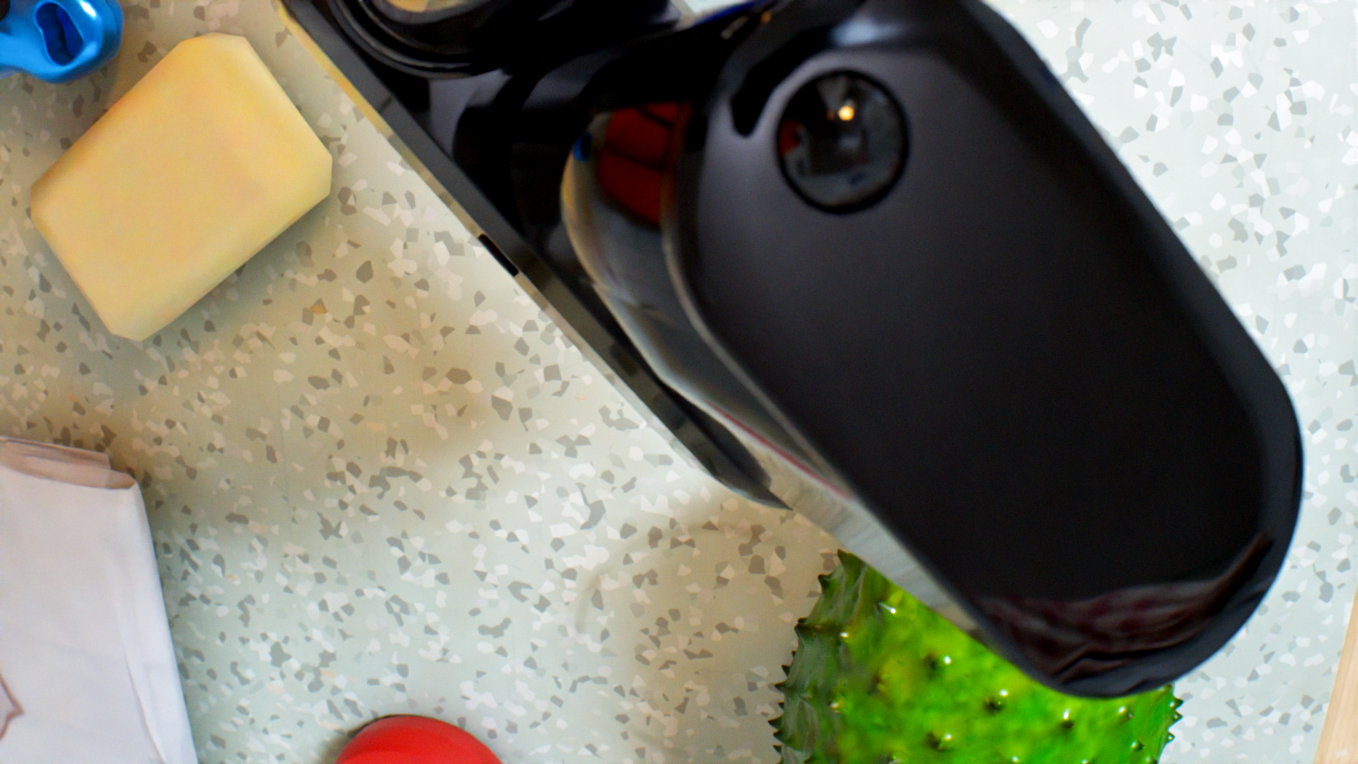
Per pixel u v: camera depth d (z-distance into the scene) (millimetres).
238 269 440
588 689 428
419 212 422
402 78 223
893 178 129
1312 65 350
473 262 419
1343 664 365
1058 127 133
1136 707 284
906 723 281
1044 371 131
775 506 233
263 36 428
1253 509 134
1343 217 352
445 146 224
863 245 129
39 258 461
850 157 127
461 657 439
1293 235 356
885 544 138
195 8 433
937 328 130
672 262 128
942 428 129
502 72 226
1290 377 360
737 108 128
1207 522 133
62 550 445
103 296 418
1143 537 132
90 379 462
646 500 415
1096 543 131
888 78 131
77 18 416
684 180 127
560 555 424
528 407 420
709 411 187
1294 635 366
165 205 407
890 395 129
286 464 445
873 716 287
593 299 203
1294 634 366
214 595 461
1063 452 131
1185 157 362
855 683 291
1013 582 130
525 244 225
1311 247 355
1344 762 367
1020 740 273
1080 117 134
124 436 462
